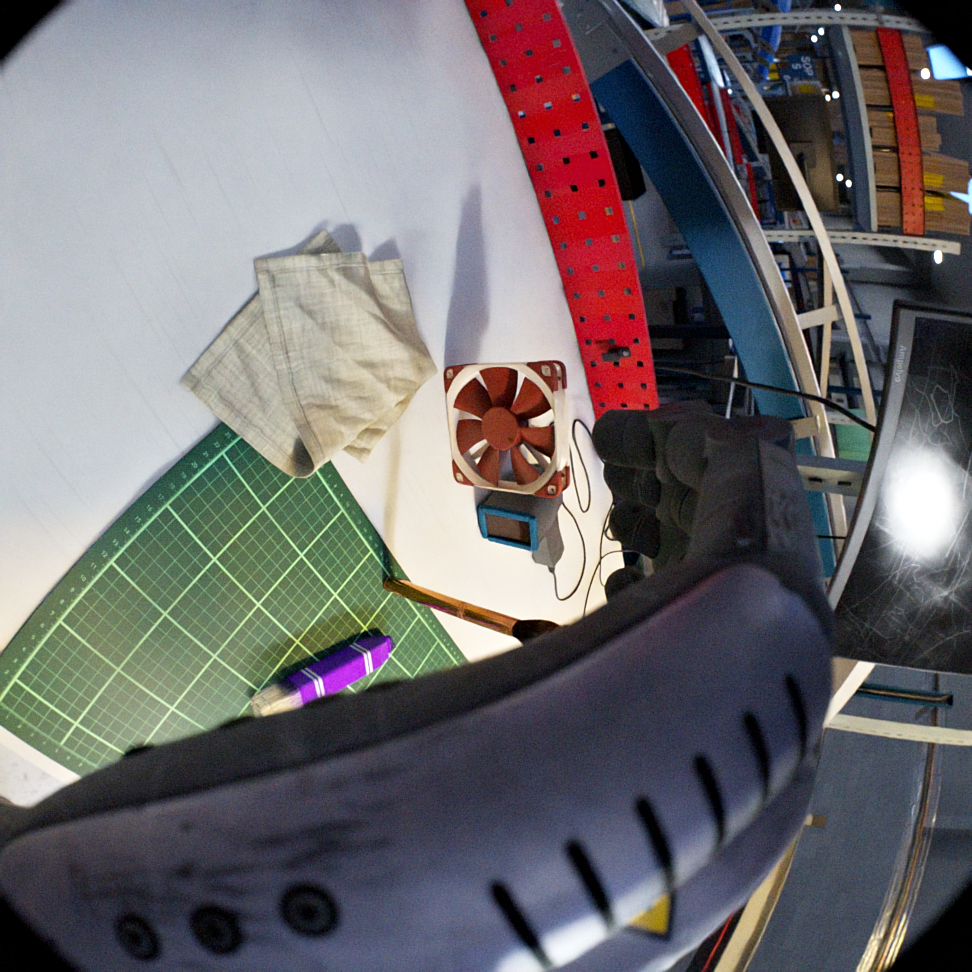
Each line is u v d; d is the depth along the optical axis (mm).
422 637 444
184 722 243
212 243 233
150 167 184
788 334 889
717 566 50
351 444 345
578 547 752
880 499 342
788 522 63
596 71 681
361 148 308
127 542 214
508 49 388
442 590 467
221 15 174
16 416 154
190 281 227
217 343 249
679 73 1270
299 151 265
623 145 2091
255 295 265
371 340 331
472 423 440
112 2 108
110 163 163
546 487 397
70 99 125
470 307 451
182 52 167
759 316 890
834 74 1101
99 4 102
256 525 288
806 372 919
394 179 343
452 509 466
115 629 207
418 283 387
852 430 2612
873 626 440
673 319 2401
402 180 350
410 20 307
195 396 241
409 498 413
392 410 372
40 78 101
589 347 654
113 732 199
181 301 225
